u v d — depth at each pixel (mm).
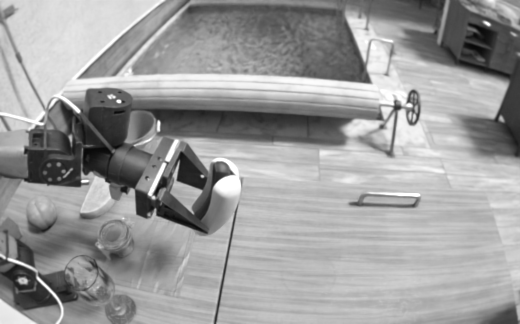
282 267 582
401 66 2952
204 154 2042
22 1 1348
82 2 2030
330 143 2099
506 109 2124
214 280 564
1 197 1479
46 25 1678
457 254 570
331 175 1896
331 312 511
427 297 510
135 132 1979
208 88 1904
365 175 1889
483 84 2830
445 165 1935
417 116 1803
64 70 2022
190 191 719
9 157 305
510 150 2042
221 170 387
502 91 2764
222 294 543
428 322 472
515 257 1358
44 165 335
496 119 2305
